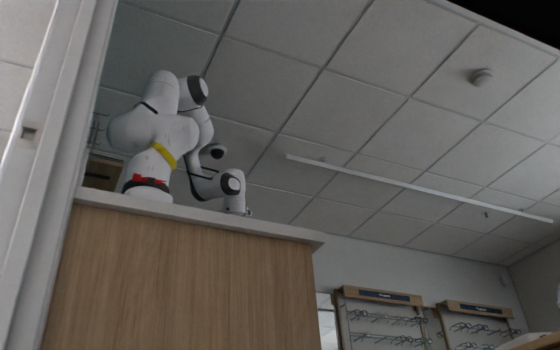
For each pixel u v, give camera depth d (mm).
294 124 3214
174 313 986
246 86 2913
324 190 3872
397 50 2755
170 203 1100
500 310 4676
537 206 4269
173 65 2751
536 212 4355
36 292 858
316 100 3043
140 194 1138
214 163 3506
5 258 855
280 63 2784
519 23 2655
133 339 924
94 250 986
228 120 3152
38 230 919
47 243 913
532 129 3399
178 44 2635
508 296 5030
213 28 2564
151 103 1443
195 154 1872
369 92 3013
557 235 4747
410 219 4328
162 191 1178
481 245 4830
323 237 1239
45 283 873
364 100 3068
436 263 4840
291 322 1089
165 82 1525
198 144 1800
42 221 932
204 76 2832
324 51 2731
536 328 4825
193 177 1895
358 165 3626
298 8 2494
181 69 2778
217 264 1089
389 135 3362
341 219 4257
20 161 966
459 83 2994
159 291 998
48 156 985
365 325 4035
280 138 3322
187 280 1037
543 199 4179
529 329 4891
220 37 2620
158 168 1288
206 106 3031
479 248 4882
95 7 1312
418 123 3277
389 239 4615
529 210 4318
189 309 1004
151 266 1020
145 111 1412
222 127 3198
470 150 3555
